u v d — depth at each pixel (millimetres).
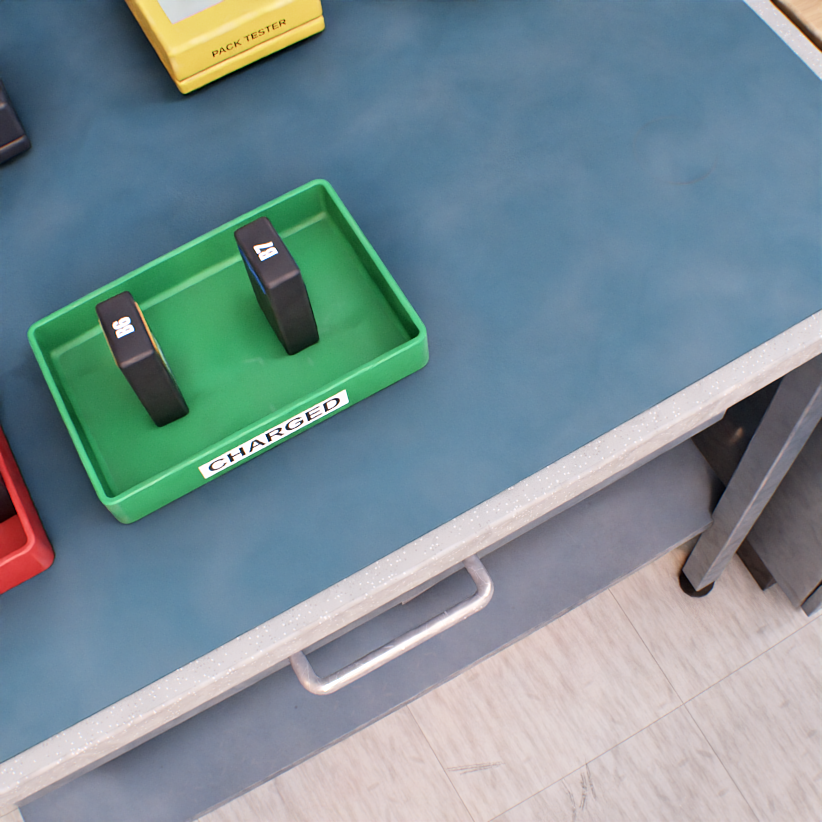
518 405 634
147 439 635
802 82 720
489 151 708
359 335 654
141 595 601
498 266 672
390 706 1184
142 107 743
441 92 731
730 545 1266
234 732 1181
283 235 685
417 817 1361
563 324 653
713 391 632
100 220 706
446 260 676
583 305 658
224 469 620
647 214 682
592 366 641
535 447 623
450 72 738
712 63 730
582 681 1419
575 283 664
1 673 587
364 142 717
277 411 603
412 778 1381
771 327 645
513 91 728
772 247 667
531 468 618
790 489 1201
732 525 1201
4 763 568
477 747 1393
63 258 695
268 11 707
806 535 1218
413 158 709
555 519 1259
